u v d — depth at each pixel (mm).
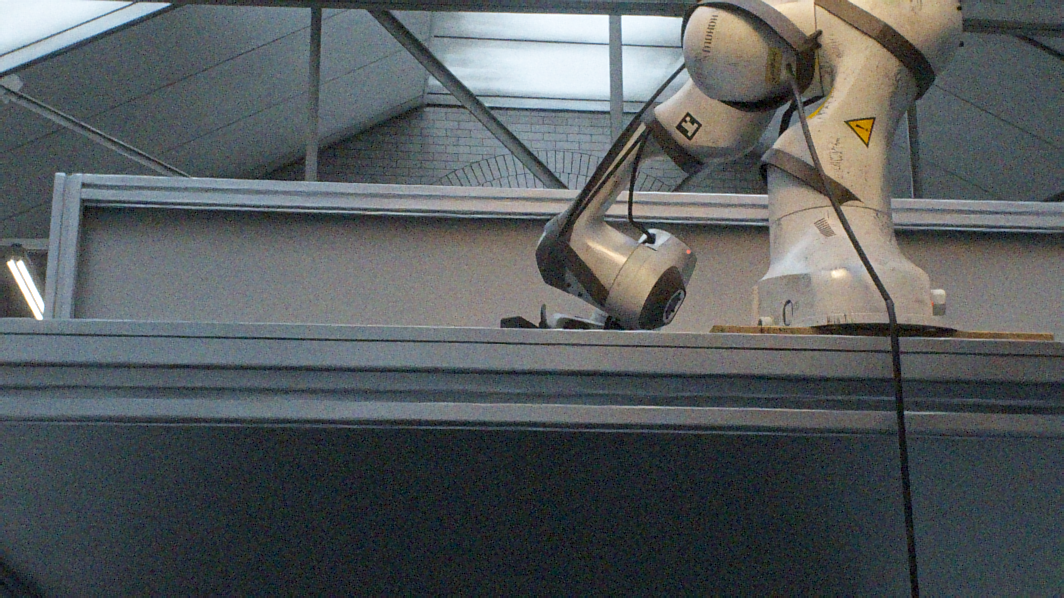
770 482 1797
